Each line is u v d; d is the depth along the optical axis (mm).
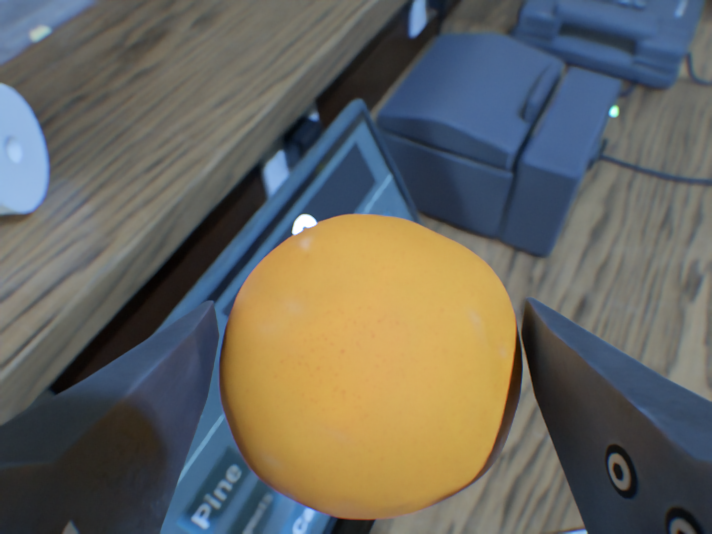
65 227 309
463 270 114
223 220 462
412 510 113
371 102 642
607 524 93
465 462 108
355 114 353
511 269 508
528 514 384
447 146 464
